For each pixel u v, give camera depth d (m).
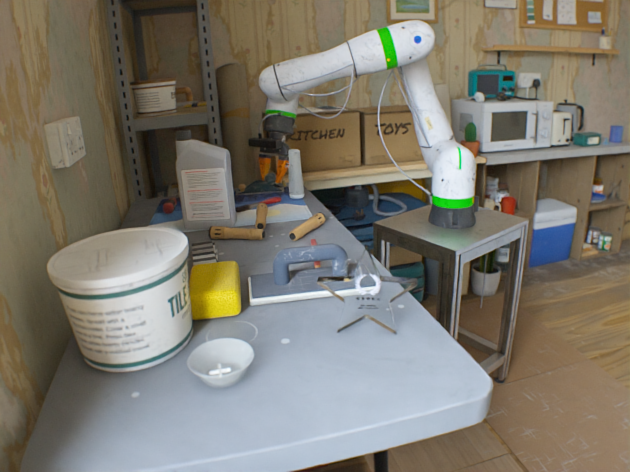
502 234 1.379
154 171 2.279
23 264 0.651
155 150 2.247
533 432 1.420
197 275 0.822
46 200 0.787
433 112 1.499
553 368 1.723
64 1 0.992
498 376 1.676
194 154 1.141
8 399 0.531
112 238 0.726
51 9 0.889
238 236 1.121
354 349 0.666
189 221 1.205
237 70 2.101
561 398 1.556
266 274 0.890
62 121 0.836
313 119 1.918
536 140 2.332
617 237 2.698
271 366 0.638
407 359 0.634
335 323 0.738
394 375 0.603
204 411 0.555
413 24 1.249
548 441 1.373
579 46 2.650
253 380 0.610
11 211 0.629
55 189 0.843
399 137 2.040
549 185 2.826
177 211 1.390
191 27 2.136
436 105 1.500
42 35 0.826
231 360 0.657
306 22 2.253
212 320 0.768
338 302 0.803
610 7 2.612
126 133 1.530
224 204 1.184
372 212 2.158
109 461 0.477
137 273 0.586
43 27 0.833
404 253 2.177
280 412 0.548
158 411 0.557
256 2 2.166
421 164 2.031
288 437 0.508
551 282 2.417
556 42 2.605
